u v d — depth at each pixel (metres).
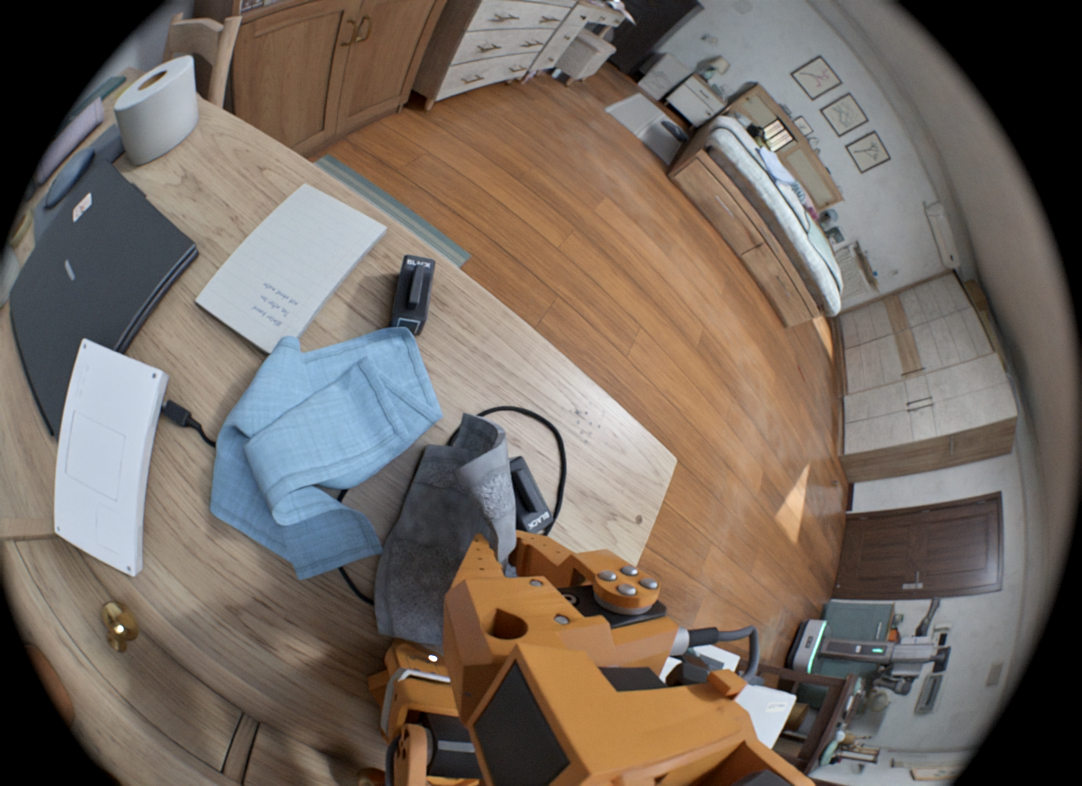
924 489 1.936
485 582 0.102
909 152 1.273
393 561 0.221
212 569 0.166
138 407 0.136
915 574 1.624
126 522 0.120
